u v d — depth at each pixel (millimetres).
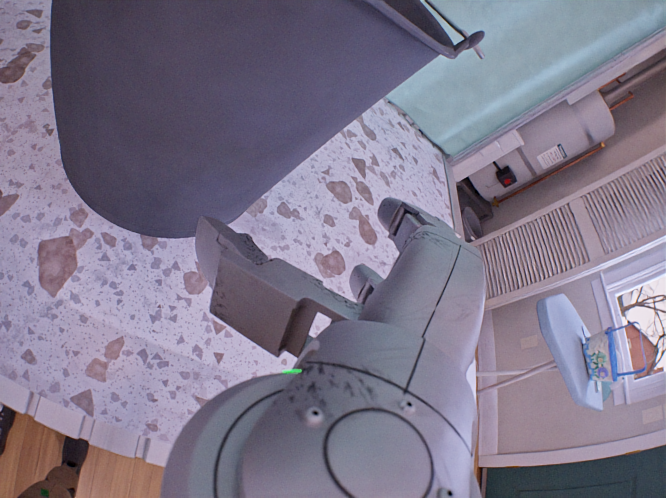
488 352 1996
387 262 476
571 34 477
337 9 93
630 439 932
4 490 365
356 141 560
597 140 1503
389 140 652
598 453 1046
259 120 148
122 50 99
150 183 185
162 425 210
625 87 1274
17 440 466
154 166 169
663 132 1229
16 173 190
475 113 736
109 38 94
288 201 394
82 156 171
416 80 694
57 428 155
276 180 250
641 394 1001
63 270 202
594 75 508
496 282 1863
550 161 1743
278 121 153
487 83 658
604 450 1026
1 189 177
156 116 133
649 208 1096
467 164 1623
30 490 208
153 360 228
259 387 51
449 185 785
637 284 1312
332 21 98
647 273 1253
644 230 1106
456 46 164
